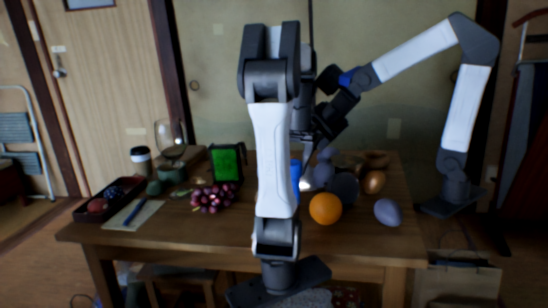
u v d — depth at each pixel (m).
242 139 2.278
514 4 1.661
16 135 2.525
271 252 0.634
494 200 1.844
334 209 0.801
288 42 0.541
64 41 2.230
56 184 2.703
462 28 0.716
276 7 1.930
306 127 0.819
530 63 1.579
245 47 0.558
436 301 1.290
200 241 0.819
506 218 1.860
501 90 1.811
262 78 0.537
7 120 2.502
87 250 0.944
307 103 0.801
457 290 1.260
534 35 1.622
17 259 2.009
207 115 2.265
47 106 2.429
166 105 2.252
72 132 2.488
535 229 1.898
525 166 1.569
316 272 0.677
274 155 0.572
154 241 0.835
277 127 0.559
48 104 2.421
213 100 2.217
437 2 1.732
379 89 1.948
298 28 0.557
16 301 1.693
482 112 1.860
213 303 1.152
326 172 0.970
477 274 1.224
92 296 1.682
